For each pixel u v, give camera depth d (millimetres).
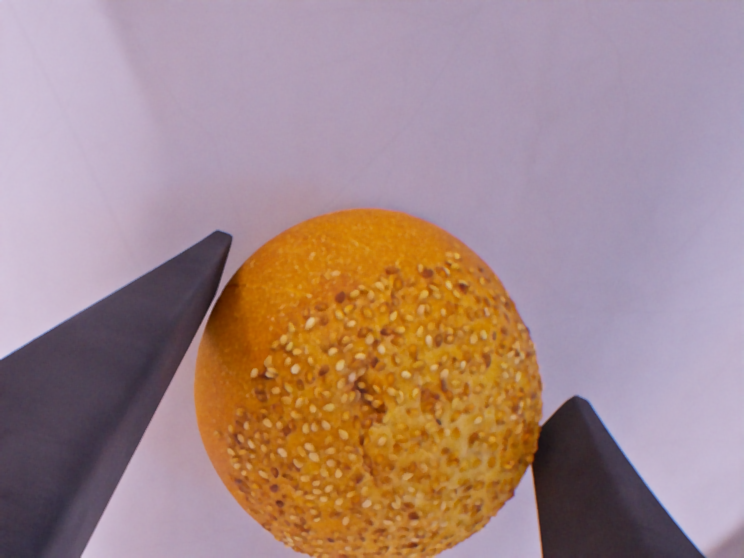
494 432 80
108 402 59
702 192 85
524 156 88
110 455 61
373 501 89
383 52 86
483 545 126
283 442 91
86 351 64
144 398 69
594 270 94
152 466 135
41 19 94
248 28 89
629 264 92
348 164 96
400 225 83
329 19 85
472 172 92
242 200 104
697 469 106
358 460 87
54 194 110
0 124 105
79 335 66
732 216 86
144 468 135
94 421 56
